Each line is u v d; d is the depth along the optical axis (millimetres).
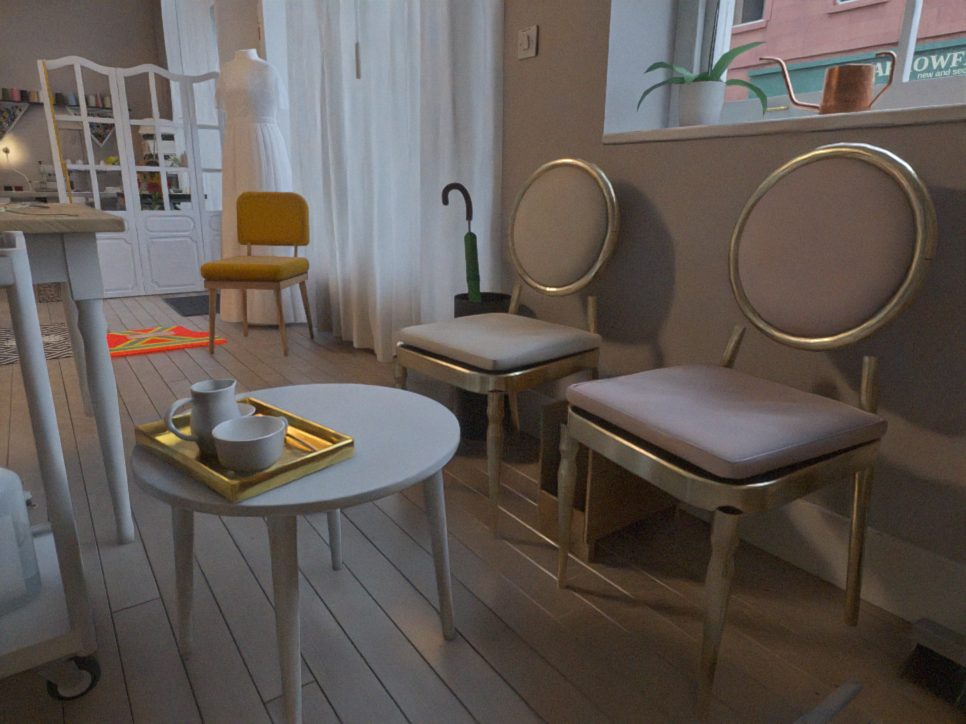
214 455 929
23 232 1180
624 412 1076
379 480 870
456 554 1453
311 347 3309
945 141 1090
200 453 935
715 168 1458
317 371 2881
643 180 1632
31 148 5985
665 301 1631
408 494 1734
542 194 1753
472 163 2232
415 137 2418
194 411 916
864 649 1166
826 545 1357
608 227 1603
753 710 1026
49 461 903
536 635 1192
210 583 1334
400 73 2462
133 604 1264
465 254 2142
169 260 4801
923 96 1360
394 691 1054
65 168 4295
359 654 1138
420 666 1110
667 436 978
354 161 2910
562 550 1303
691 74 1634
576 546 1450
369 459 936
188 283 4913
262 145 3515
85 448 2007
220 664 1109
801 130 1279
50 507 922
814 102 1546
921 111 1104
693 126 1481
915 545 1224
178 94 5566
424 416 1116
